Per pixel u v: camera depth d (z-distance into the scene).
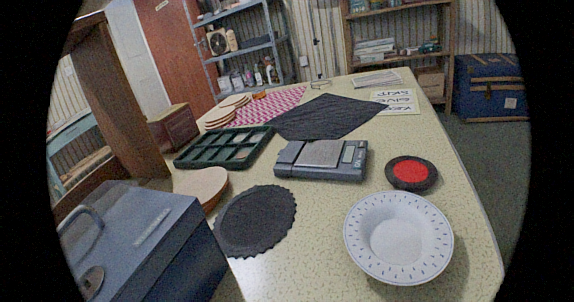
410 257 0.181
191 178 0.370
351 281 0.186
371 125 0.401
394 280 0.157
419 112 0.392
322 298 0.180
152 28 2.577
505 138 1.343
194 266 0.184
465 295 0.146
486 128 1.499
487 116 1.529
